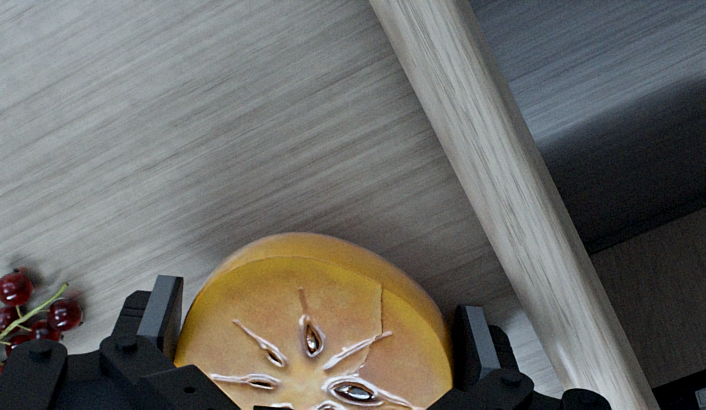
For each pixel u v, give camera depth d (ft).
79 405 0.736
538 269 0.855
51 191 0.948
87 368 0.744
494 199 0.836
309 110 0.888
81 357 0.756
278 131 0.898
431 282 0.935
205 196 0.931
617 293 2.902
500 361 0.854
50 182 0.944
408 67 0.809
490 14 3.135
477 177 0.831
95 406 0.742
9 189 0.952
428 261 0.928
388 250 0.929
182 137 0.911
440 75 0.803
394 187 0.905
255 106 0.892
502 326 0.944
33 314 0.961
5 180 0.949
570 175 3.295
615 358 0.885
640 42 3.111
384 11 0.793
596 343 0.876
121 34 0.882
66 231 0.962
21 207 0.958
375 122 0.884
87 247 0.965
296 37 0.865
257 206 0.928
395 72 0.866
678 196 3.277
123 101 0.905
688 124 3.186
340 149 0.898
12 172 0.945
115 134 0.918
